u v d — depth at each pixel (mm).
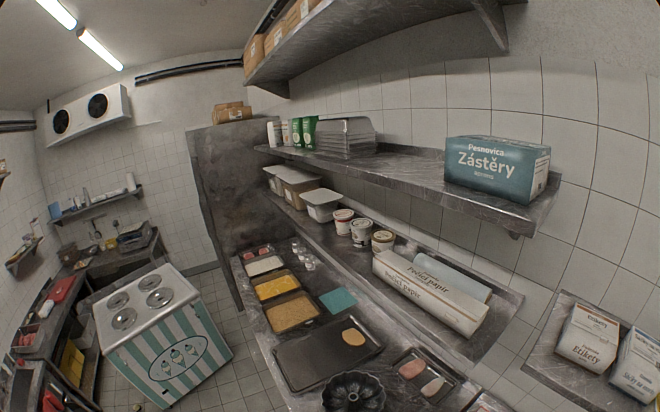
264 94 2186
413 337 1020
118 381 1273
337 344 1097
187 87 2401
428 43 600
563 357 263
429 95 675
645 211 175
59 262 1682
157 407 1174
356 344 1074
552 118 366
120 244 2036
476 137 433
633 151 187
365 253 926
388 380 867
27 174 1153
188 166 2721
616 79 172
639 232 193
